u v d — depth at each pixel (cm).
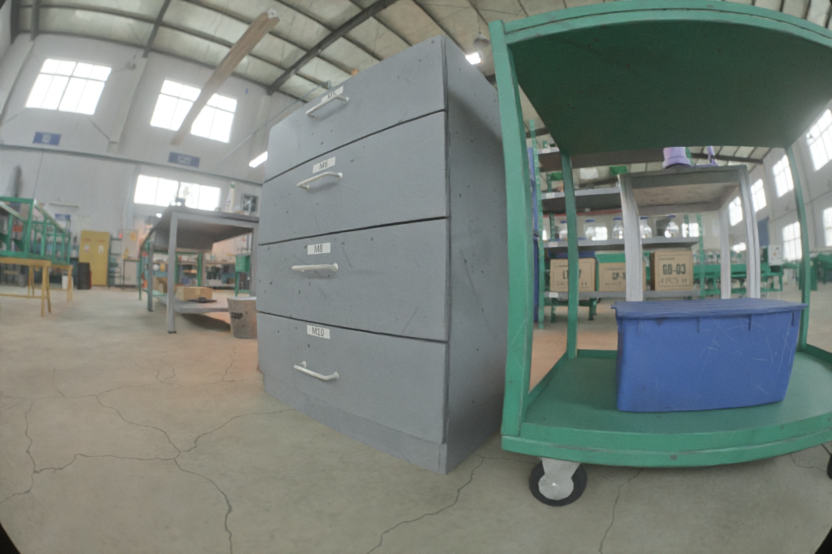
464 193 59.3
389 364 59.6
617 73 43.2
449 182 55.2
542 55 43.3
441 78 55.4
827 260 225.1
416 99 58.8
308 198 77.9
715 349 32.5
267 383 91.8
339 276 68.9
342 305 68.0
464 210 59.0
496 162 74.1
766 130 37.7
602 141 72.9
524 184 40.9
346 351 66.8
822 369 20.0
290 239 82.3
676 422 32.4
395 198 60.5
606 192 215.8
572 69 45.6
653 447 27.5
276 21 205.3
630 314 41.1
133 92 640.4
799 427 12.4
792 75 16.4
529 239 41.2
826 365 19.8
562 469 37.9
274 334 85.8
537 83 52.2
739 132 45.2
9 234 89.9
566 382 61.4
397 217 60.0
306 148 80.7
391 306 59.8
